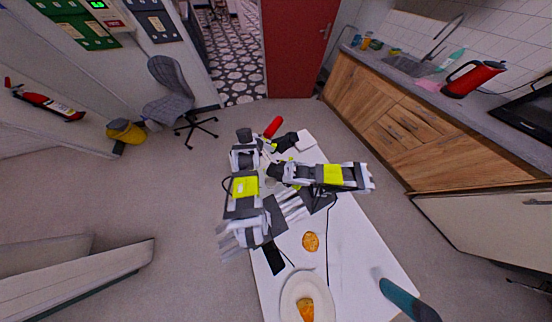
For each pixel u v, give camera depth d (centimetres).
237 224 23.4
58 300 60.2
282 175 37.1
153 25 110.2
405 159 125.9
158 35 115.5
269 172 39.6
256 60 313.0
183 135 179.3
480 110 84.1
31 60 102.3
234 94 234.5
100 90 134.2
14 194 132.3
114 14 93.2
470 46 98.9
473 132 82.1
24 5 83.2
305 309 43.4
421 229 121.1
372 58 126.0
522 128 73.0
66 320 87.7
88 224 118.8
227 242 53.8
